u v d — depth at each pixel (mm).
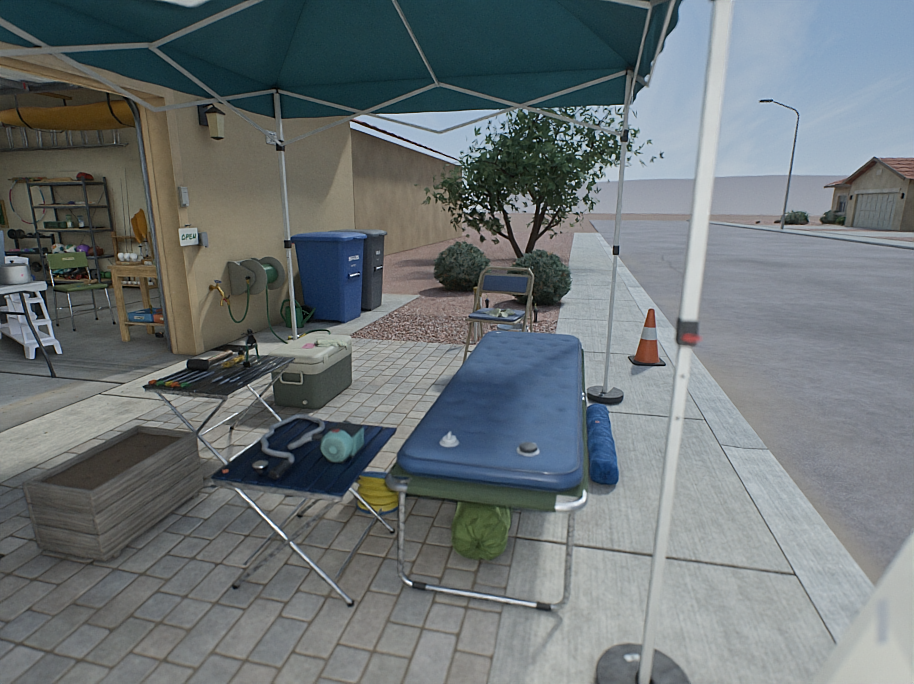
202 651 1523
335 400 3525
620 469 2597
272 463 1732
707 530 2101
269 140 5455
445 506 2277
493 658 1503
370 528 2124
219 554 1956
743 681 1423
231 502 2301
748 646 1539
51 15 2052
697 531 2095
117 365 4296
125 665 1471
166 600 1721
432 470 1655
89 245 8691
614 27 2576
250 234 5257
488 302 6563
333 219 7027
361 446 1832
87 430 3038
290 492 1591
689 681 1371
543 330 5534
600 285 8724
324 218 6776
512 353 2790
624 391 3699
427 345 4931
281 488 1595
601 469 2419
